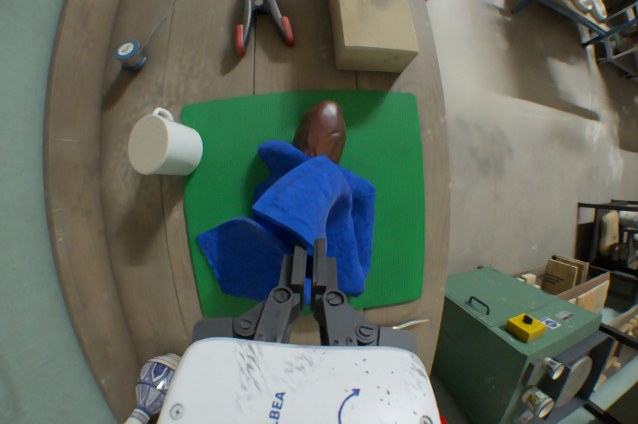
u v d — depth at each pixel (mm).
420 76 319
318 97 308
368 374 65
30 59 153
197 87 298
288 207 139
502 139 1224
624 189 1402
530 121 1230
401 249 336
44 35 163
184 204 313
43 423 129
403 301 345
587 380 480
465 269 1281
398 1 243
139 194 306
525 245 1311
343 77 312
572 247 1371
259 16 293
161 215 312
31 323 158
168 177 308
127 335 317
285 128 309
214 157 306
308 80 309
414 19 308
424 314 356
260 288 305
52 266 205
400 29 248
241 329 89
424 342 363
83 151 257
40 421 127
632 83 1310
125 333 313
